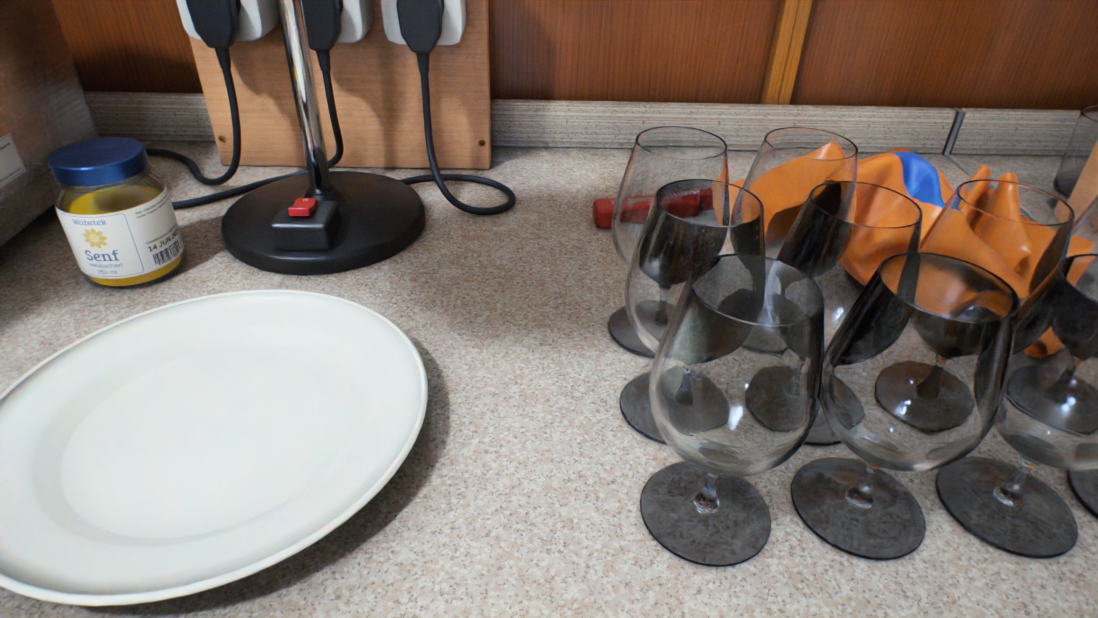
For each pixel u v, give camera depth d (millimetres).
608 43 753
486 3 636
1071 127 785
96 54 744
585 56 760
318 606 317
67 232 499
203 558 313
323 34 582
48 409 391
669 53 760
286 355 452
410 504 367
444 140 706
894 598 329
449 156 716
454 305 520
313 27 579
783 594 329
